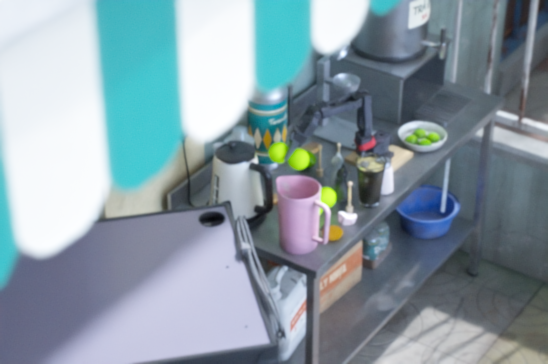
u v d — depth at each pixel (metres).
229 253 3.079
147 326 2.860
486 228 4.707
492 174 4.574
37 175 0.950
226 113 1.139
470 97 4.259
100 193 1.022
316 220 3.553
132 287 2.976
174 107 1.069
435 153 4.018
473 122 4.171
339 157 3.799
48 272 3.026
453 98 4.256
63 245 3.114
